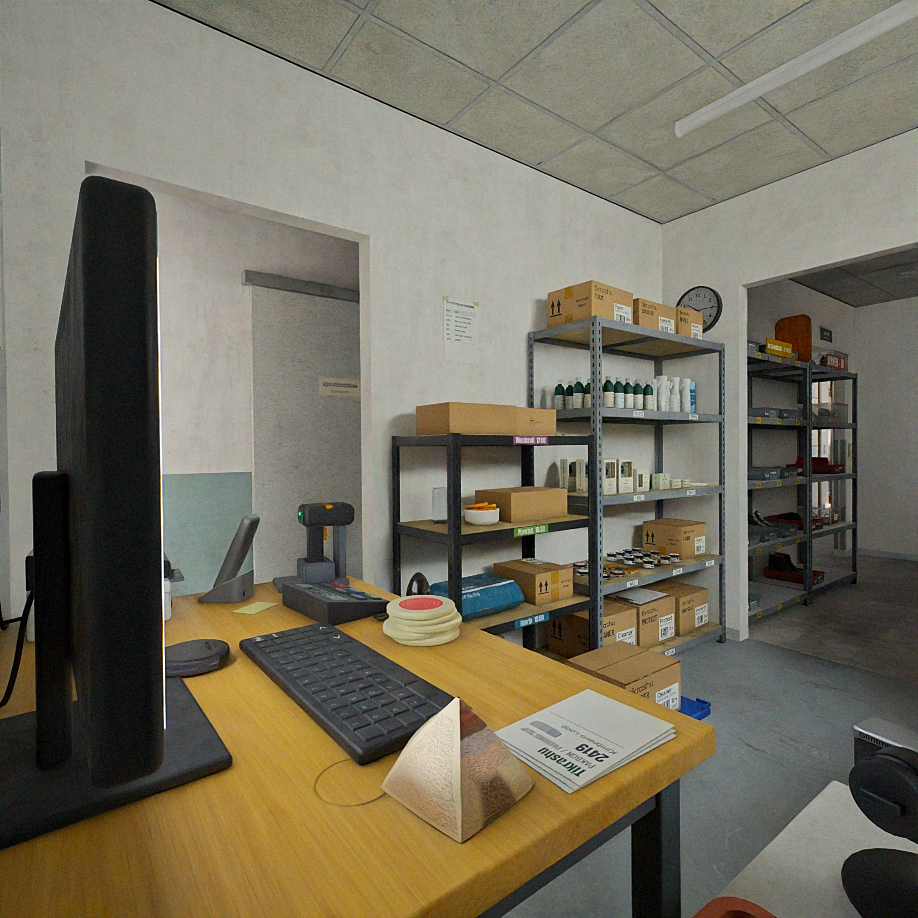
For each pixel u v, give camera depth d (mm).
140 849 375
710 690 2601
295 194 2105
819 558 5653
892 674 2773
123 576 281
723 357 3209
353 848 373
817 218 2896
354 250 3513
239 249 3078
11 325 1592
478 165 2661
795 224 2981
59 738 458
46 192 1640
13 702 598
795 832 526
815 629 3459
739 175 2979
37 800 411
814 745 2119
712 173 2955
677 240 3539
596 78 2191
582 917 1351
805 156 2797
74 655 393
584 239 3147
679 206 3357
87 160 1701
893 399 5599
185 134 1870
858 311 5830
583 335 2887
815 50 2034
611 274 3301
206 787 443
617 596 2967
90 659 276
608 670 2042
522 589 2454
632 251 3429
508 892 365
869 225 2715
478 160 2661
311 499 3284
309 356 3272
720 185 3092
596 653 2212
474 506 2243
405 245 2409
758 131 2571
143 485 286
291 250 3261
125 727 282
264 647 716
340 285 3454
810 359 4097
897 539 5590
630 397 2774
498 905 393
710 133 2584
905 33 1978
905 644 3190
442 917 332
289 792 435
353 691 582
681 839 1616
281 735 522
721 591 3256
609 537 3302
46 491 451
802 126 2537
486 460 2701
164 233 2849
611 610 2767
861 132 2591
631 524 3437
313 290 3264
